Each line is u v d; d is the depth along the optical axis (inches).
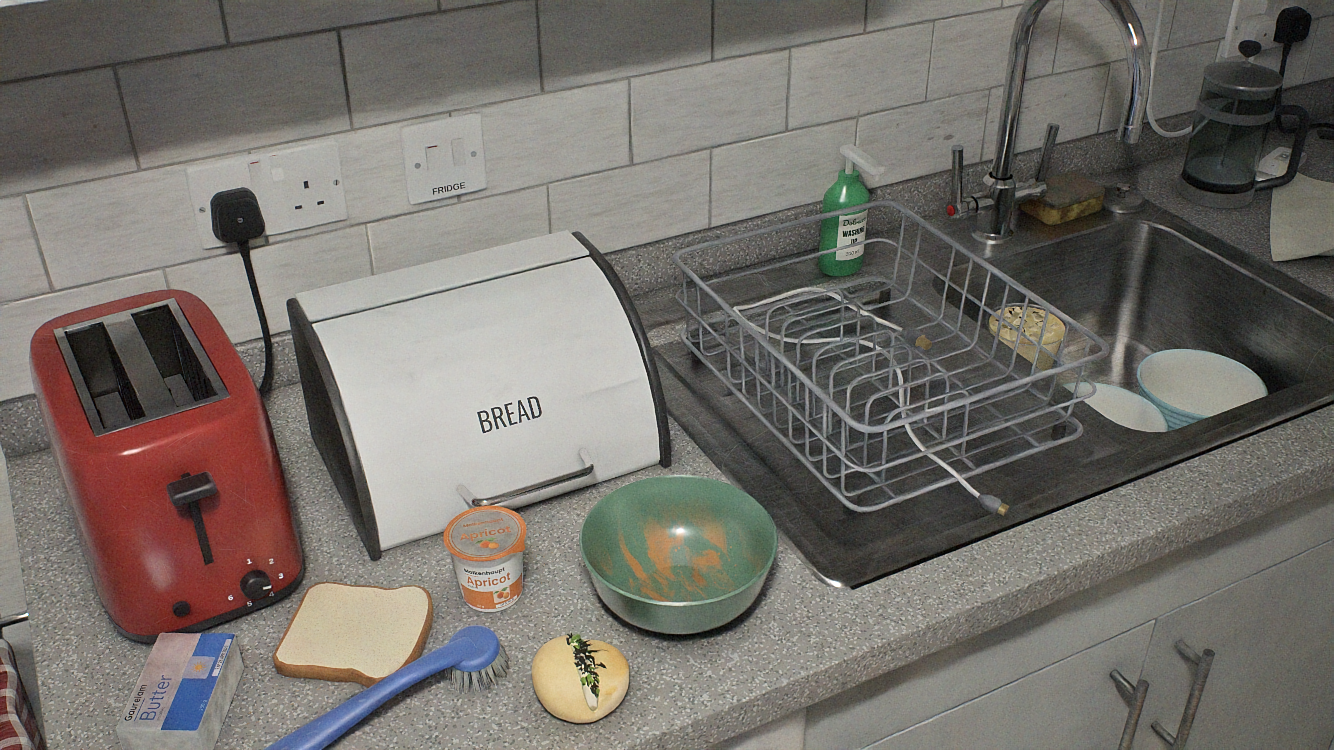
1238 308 62.91
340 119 49.97
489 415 45.99
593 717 38.65
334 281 53.28
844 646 41.79
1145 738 58.02
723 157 59.29
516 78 52.55
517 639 42.11
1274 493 49.06
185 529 40.05
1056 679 51.55
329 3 47.57
